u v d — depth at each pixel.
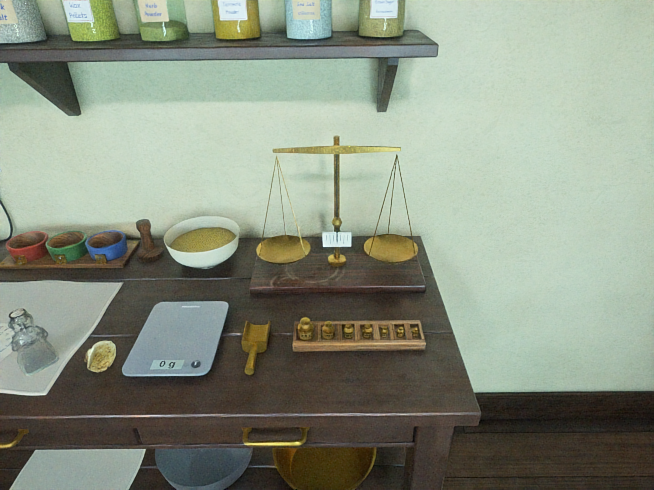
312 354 0.926
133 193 1.284
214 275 1.168
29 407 0.822
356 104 1.158
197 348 0.919
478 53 1.096
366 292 1.093
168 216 1.321
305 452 1.421
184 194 1.285
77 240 1.275
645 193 1.283
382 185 1.271
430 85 1.134
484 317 1.513
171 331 0.963
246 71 1.117
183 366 0.878
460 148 1.217
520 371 1.641
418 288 1.087
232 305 1.063
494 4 1.042
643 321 1.522
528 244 1.369
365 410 0.807
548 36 1.077
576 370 1.639
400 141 1.207
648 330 1.542
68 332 0.990
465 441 1.678
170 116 1.173
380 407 0.812
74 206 1.305
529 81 1.129
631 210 1.311
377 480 1.345
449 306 1.490
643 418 1.753
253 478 1.355
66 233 1.262
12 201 1.297
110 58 0.886
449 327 0.990
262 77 1.124
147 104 1.158
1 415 0.808
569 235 1.353
